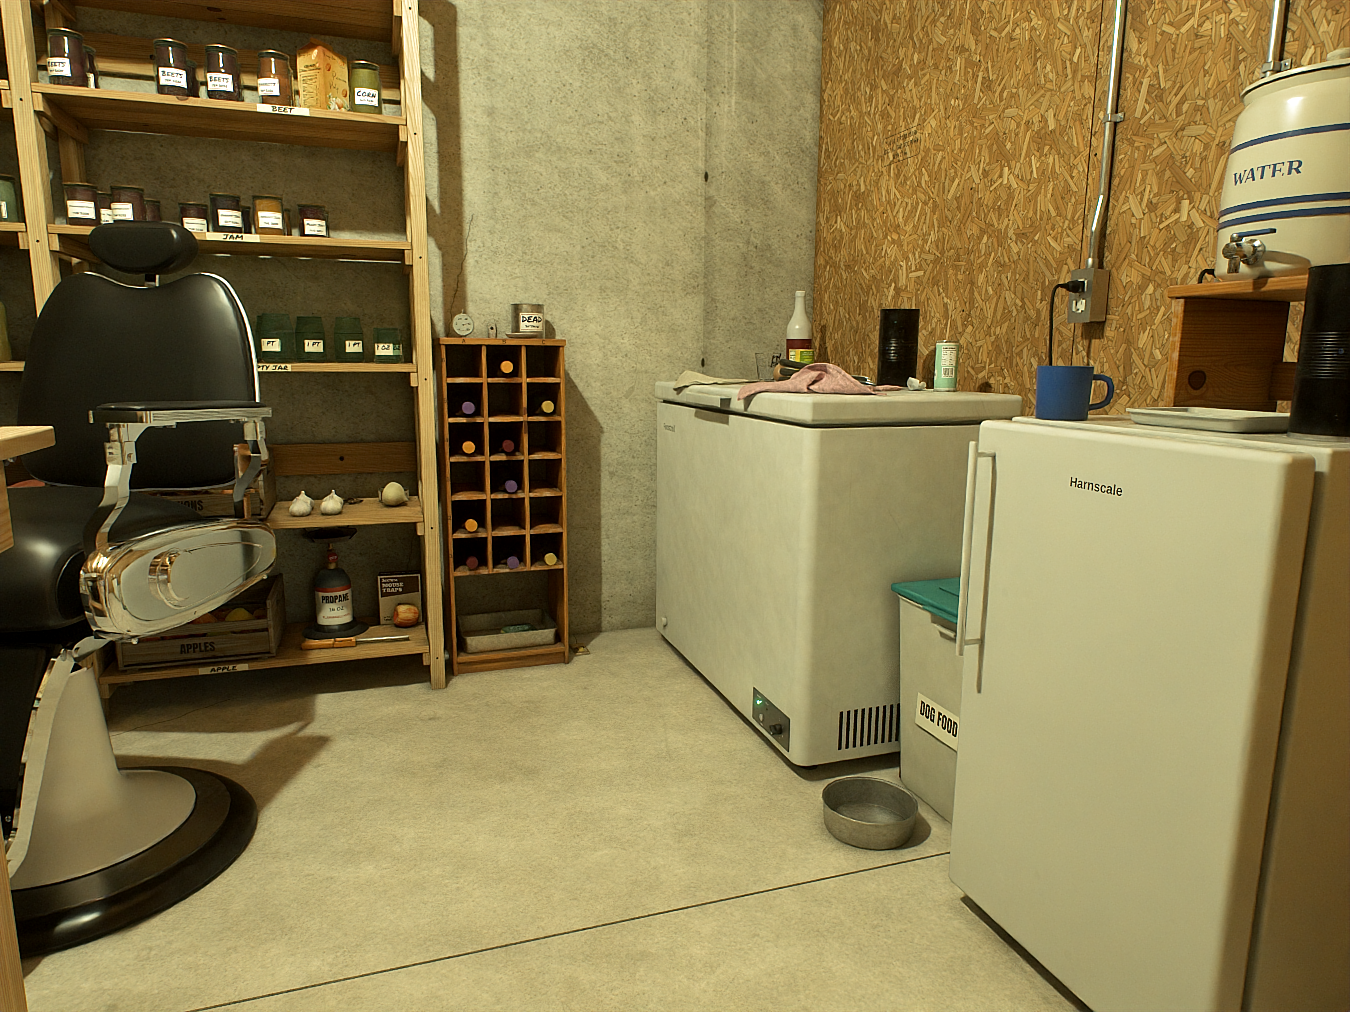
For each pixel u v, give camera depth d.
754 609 2.076
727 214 2.847
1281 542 0.920
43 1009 1.241
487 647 2.573
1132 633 1.099
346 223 2.484
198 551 1.465
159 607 1.368
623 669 2.599
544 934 1.411
